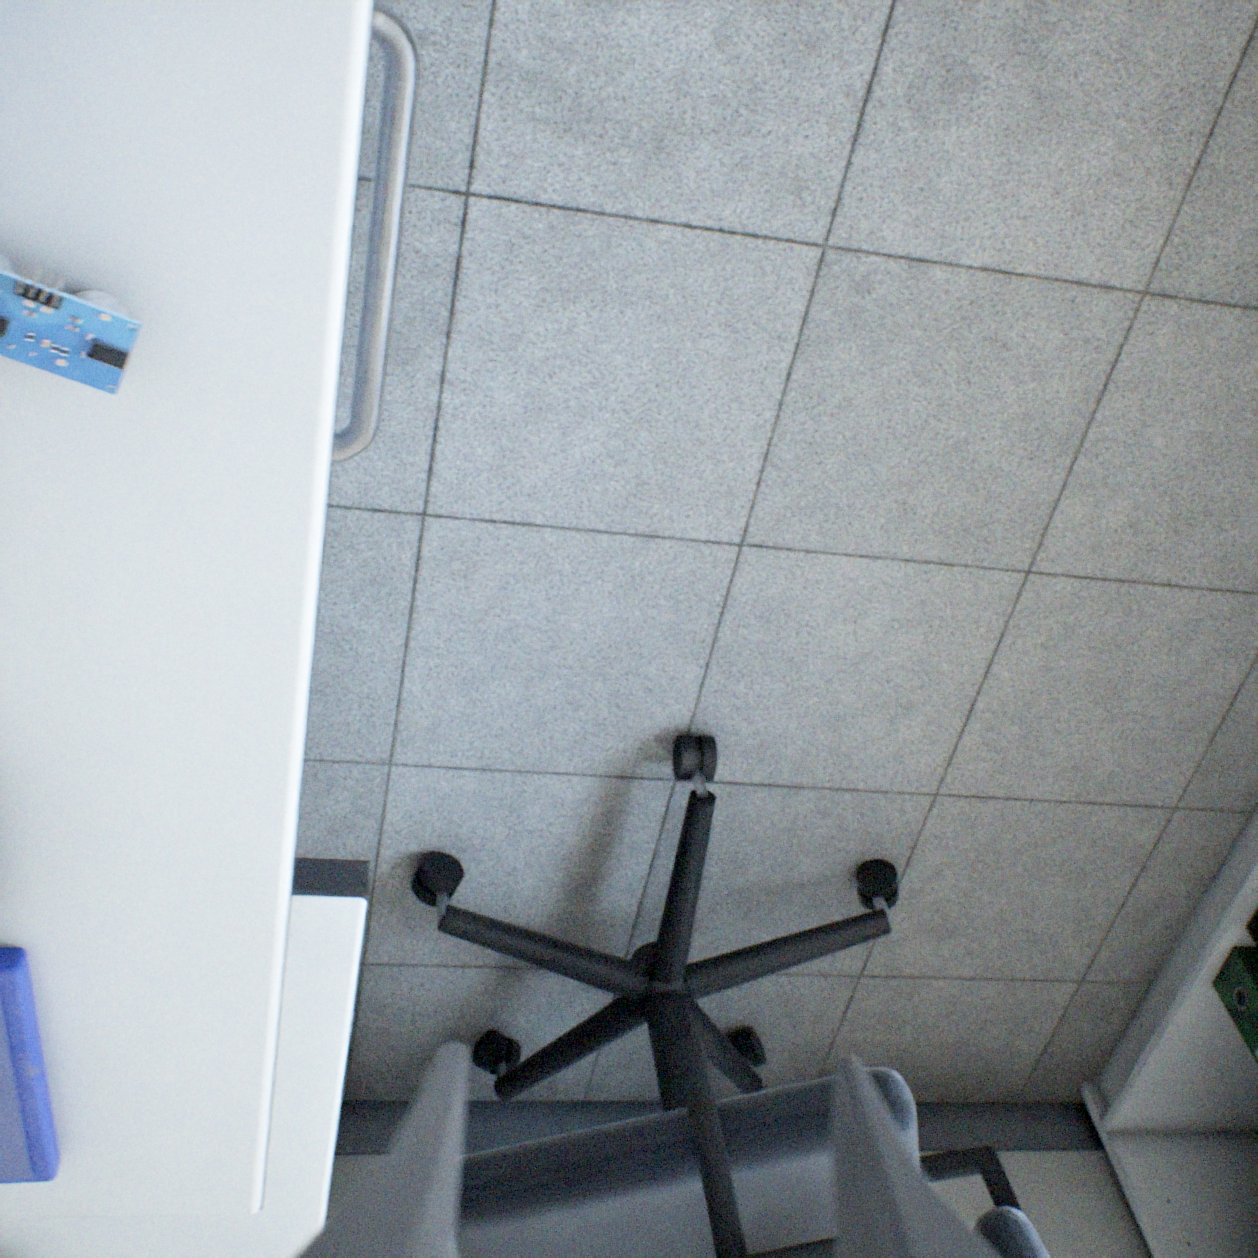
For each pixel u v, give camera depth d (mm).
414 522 1476
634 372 1414
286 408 376
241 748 438
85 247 344
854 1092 207
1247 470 1588
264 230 348
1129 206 1386
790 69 1265
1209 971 1955
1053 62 1295
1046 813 1859
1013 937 1994
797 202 1337
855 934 1786
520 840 1755
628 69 1246
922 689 1706
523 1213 1333
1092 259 1413
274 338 364
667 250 1346
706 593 1580
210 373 367
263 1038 515
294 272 355
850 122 1300
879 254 1378
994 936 1987
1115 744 1805
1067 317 1446
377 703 1604
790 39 1251
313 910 720
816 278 1383
